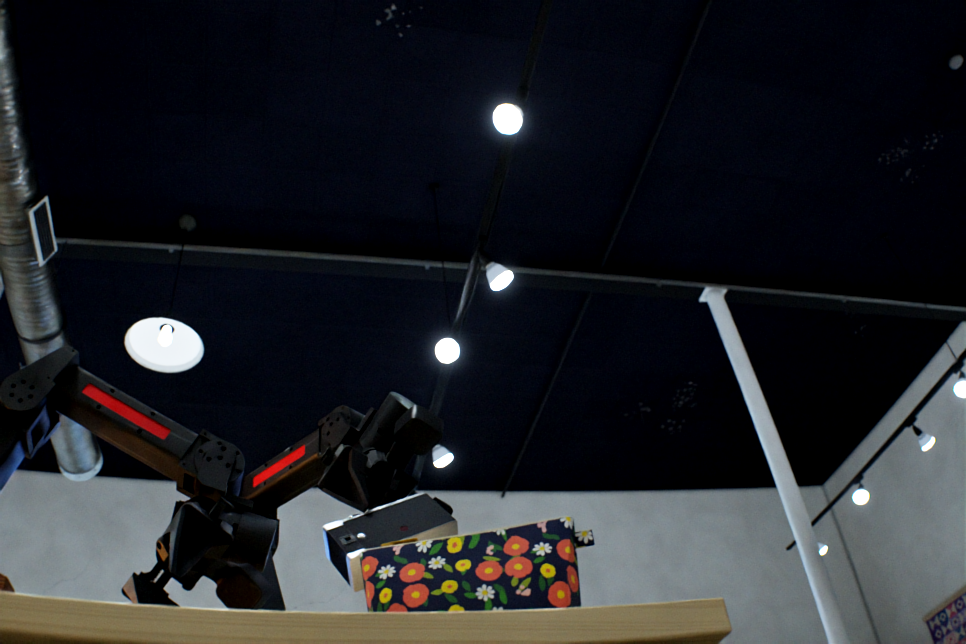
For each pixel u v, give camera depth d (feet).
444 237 15.873
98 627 1.545
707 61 13.522
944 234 17.473
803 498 25.368
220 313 16.635
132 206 14.285
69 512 19.642
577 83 13.617
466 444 21.244
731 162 15.272
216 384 18.301
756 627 21.804
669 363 19.735
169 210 14.487
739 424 22.247
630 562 22.520
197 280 15.868
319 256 15.372
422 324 17.638
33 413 2.838
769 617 22.104
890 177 15.971
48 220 11.155
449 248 16.103
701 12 12.788
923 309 19.114
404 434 3.120
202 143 13.529
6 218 10.624
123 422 2.981
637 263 17.037
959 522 19.554
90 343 16.786
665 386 20.425
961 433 19.855
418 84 13.276
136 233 14.764
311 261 15.593
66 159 13.281
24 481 19.845
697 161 15.171
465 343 18.268
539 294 17.383
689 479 24.177
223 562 2.726
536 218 15.792
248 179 14.241
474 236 15.948
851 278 18.228
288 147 13.860
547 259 16.646
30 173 10.518
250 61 12.511
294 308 16.802
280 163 14.086
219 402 18.797
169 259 15.063
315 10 12.021
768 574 23.117
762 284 18.003
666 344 19.171
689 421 21.776
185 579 2.648
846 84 14.113
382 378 18.832
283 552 20.489
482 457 21.797
